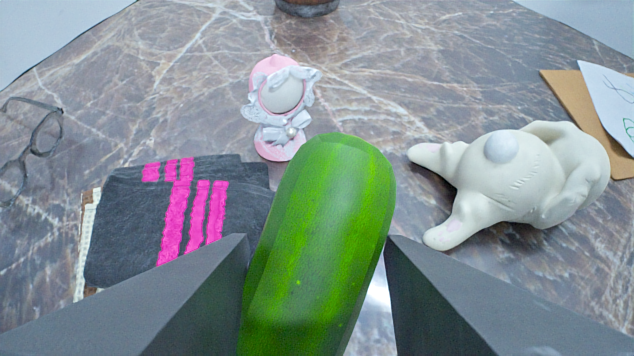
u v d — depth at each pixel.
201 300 0.075
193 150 0.401
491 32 0.586
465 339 0.058
